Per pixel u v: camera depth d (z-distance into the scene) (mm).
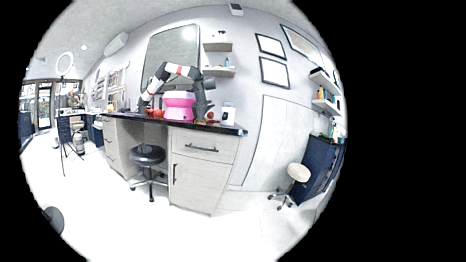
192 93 894
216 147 447
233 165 421
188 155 511
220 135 433
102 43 1166
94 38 855
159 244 263
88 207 324
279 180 586
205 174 487
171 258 152
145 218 479
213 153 456
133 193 729
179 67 486
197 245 267
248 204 575
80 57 1214
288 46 322
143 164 645
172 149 544
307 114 384
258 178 709
